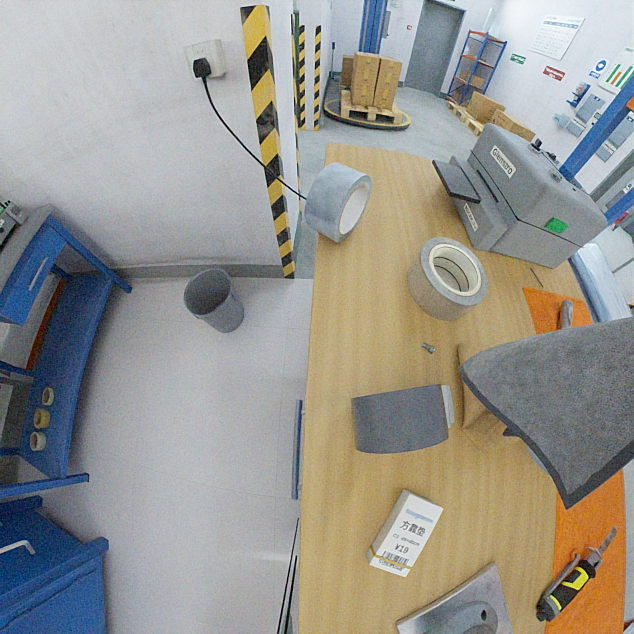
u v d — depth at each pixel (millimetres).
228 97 391
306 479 207
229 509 748
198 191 666
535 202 230
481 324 292
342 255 322
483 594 134
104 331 1015
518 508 186
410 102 3014
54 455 551
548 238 284
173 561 595
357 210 323
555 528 165
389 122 2160
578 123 1279
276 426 917
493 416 234
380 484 207
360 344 270
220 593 561
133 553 566
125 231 792
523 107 2046
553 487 192
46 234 500
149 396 908
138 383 926
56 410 640
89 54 177
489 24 1726
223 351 1034
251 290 1174
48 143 311
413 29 2362
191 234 871
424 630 119
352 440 226
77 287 930
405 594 149
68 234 621
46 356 737
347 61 2379
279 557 676
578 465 70
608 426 60
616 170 1033
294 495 292
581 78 981
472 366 191
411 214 373
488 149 304
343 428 231
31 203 473
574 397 85
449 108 3196
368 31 1730
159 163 531
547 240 288
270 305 1145
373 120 2131
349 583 157
